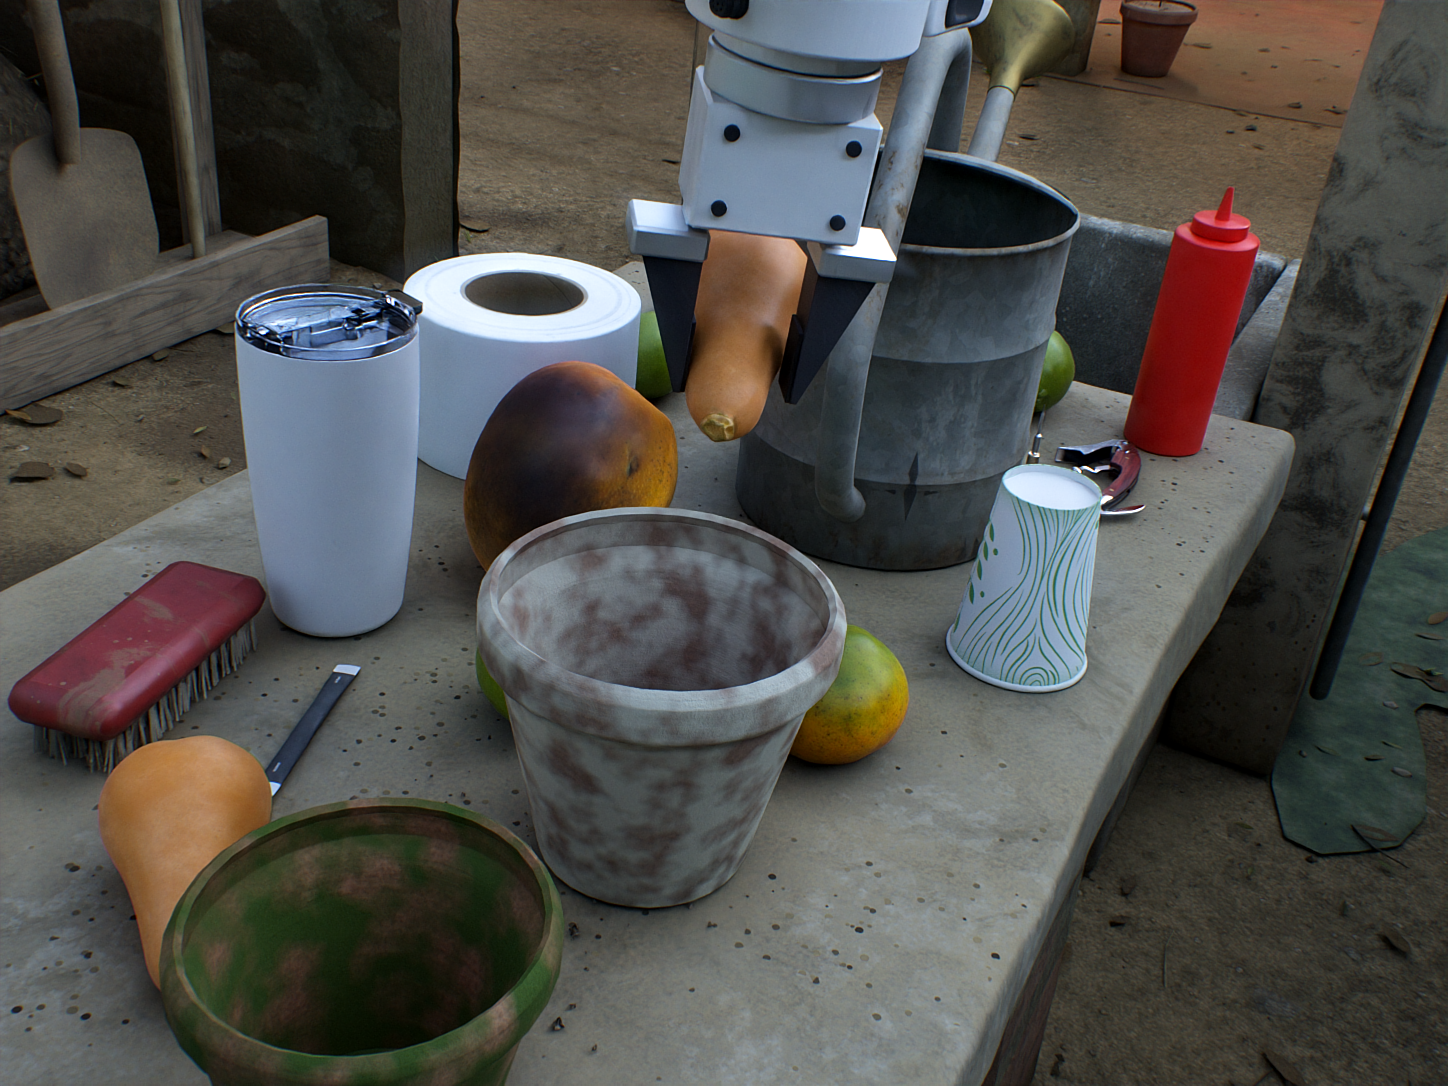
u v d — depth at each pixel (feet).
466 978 2.016
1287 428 5.740
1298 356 5.622
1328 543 5.842
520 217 11.219
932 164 3.477
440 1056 1.669
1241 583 6.051
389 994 2.056
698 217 2.023
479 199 11.442
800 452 3.230
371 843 2.002
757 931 2.369
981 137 4.029
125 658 2.566
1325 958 5.551
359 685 2.799
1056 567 2.868
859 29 1.867
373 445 2.705
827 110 1.947
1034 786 2.727
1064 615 2.916
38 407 8.064
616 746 2.146
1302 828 6.100
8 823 2.442
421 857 2.005
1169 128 14.688
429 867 2.004
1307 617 5.992
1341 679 7.003
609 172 12.293
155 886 2.177
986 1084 4.117
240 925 1.908
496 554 2.949
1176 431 3.846
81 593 2.973
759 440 3.318
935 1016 2.262
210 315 9.016
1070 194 12.786
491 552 2.955
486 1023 1.701
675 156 12.802
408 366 2.704
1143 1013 5.226
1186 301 3.703
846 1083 2.147
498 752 2.674
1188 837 6.015
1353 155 5.294
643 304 4.434
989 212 3.467
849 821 2.602
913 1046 2.212
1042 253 3.043
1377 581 7.776
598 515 2.475
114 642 2.601
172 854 2.193
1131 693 3.000
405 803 1.984
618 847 2.286
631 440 2.955
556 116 13.468
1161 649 3.154
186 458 7.801
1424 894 5.886
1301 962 5.520
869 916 2.419
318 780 2.576
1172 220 12.412
